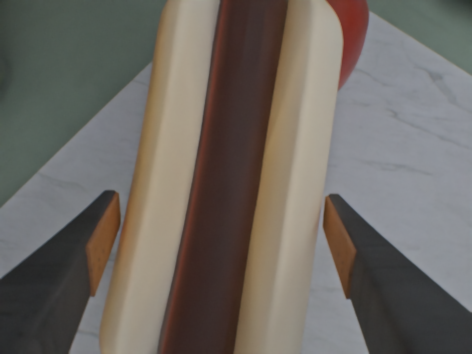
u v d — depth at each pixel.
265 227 0.158
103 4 0.305
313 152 0.158
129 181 0.260
